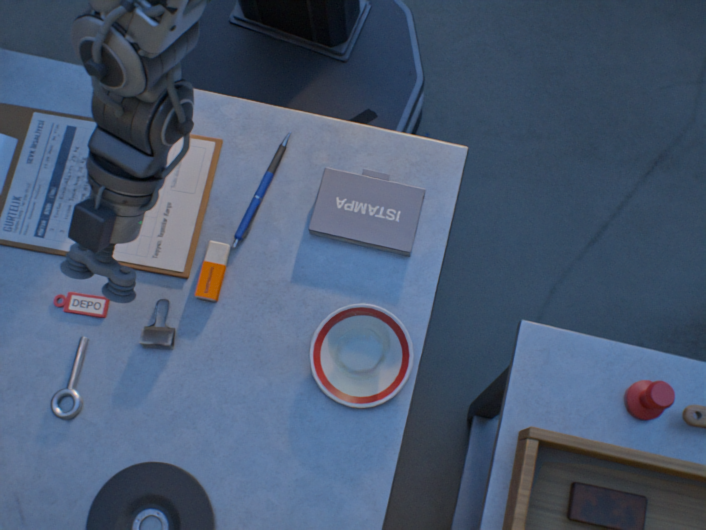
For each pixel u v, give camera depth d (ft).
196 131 3.055
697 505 2.936
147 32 1.966
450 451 5.431
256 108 3.071
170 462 2.745
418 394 5.536
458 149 3.000
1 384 2.834
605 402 3.068
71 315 2.889
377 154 3.006
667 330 5.588
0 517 2.718
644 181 5.871
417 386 5.550
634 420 3.047
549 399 3.078
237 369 2.819
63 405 2.807
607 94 6.056
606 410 3.060
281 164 3.009
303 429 2.758
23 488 2.740
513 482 2.927
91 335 2.868
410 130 5.421
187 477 2.698
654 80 6.072
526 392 3.088
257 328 2.854
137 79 2.067
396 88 5.208
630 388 3.037
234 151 3.029
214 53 5.318
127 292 2.615
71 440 2.776
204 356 2.835
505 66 6.144
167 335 2.808
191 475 2.709
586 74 6.104
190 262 2.911
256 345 2.838
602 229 5.790
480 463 4.897
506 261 5.754
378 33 5.314
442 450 5.435
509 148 5.973
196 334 2.856
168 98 2.254
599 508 2.889
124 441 2.769
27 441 2.780
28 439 2.781
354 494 2.698
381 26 5.326
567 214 5.827
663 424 3.039
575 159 5.933
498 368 5.562
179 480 2.696
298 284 2.889
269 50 5.309
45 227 2.962
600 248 5.754
